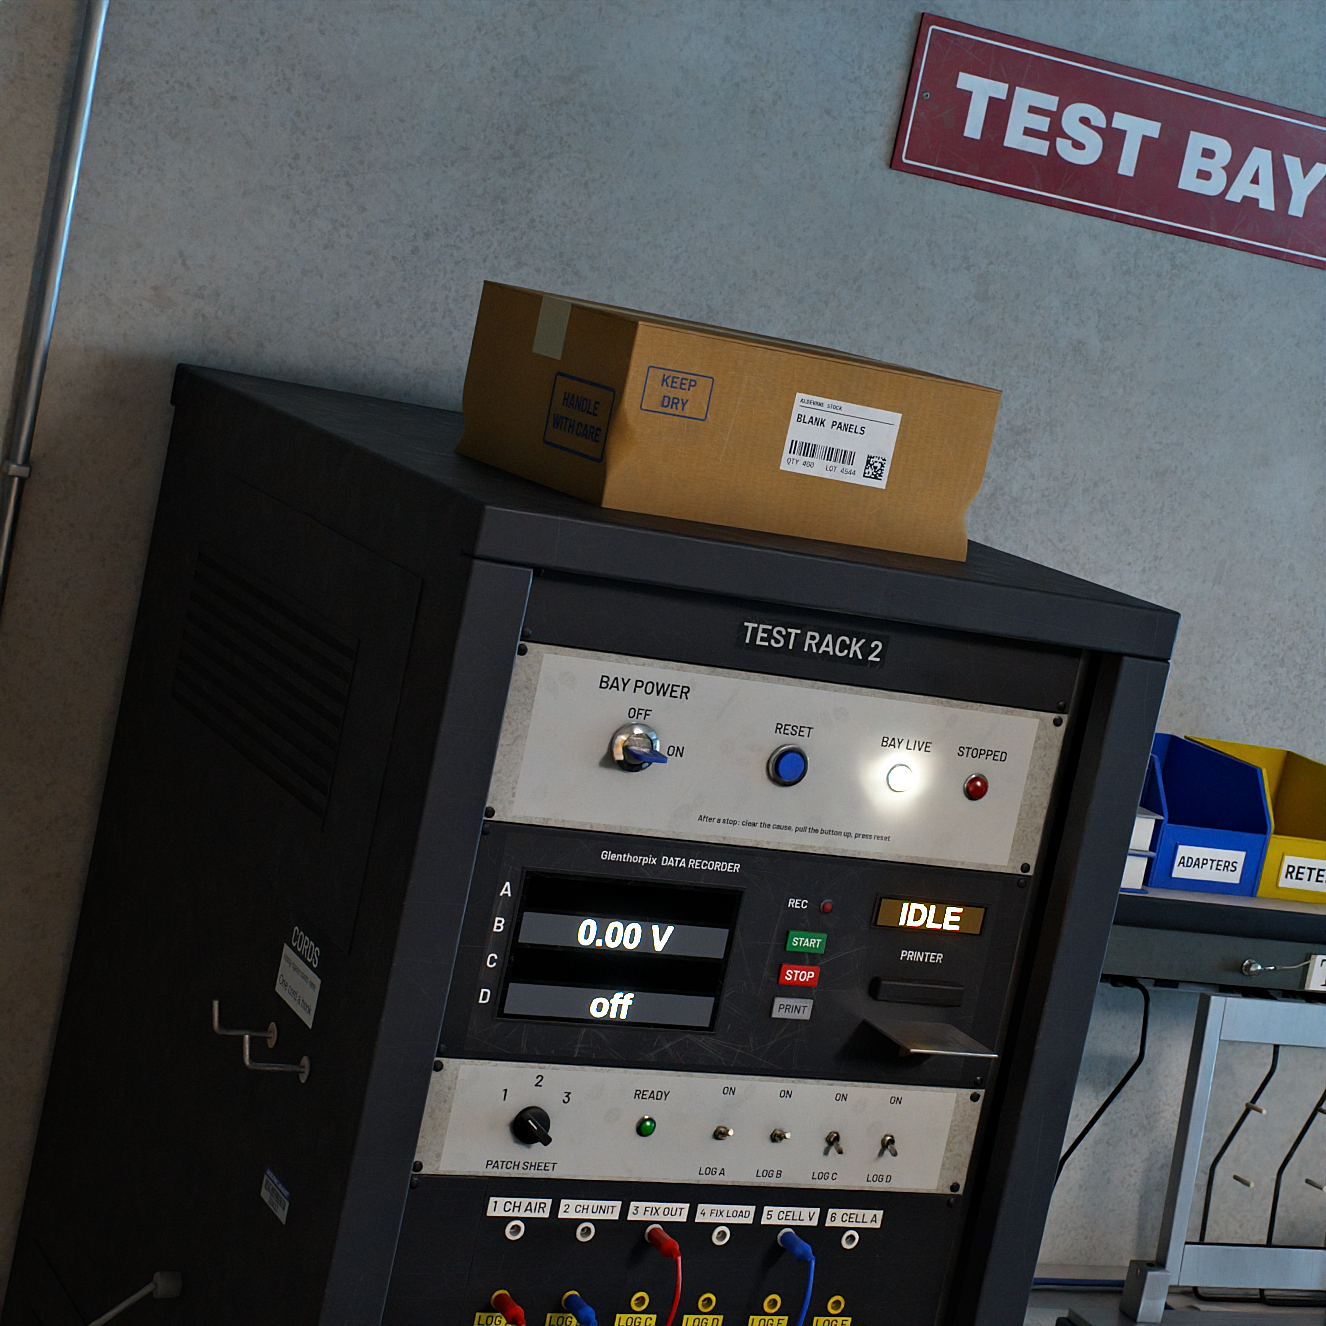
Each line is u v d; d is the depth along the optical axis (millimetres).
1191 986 3297
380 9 2758
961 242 3090
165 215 2705
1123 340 3207
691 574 2119
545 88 2847
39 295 2653
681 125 2919
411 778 2084
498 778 2125
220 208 2727
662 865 2201
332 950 2175
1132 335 3211
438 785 2061
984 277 3111
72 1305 2604
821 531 2290
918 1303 2389
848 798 2264
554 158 2865
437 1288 2186
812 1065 2297
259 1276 2218
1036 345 3158
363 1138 2090
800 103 2974
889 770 2276
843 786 2259
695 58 2912
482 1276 2201
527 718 2126
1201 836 2988
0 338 2660
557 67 2848
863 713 2255
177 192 2706
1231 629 3351
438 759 2057
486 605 2051
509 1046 2173
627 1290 2261
